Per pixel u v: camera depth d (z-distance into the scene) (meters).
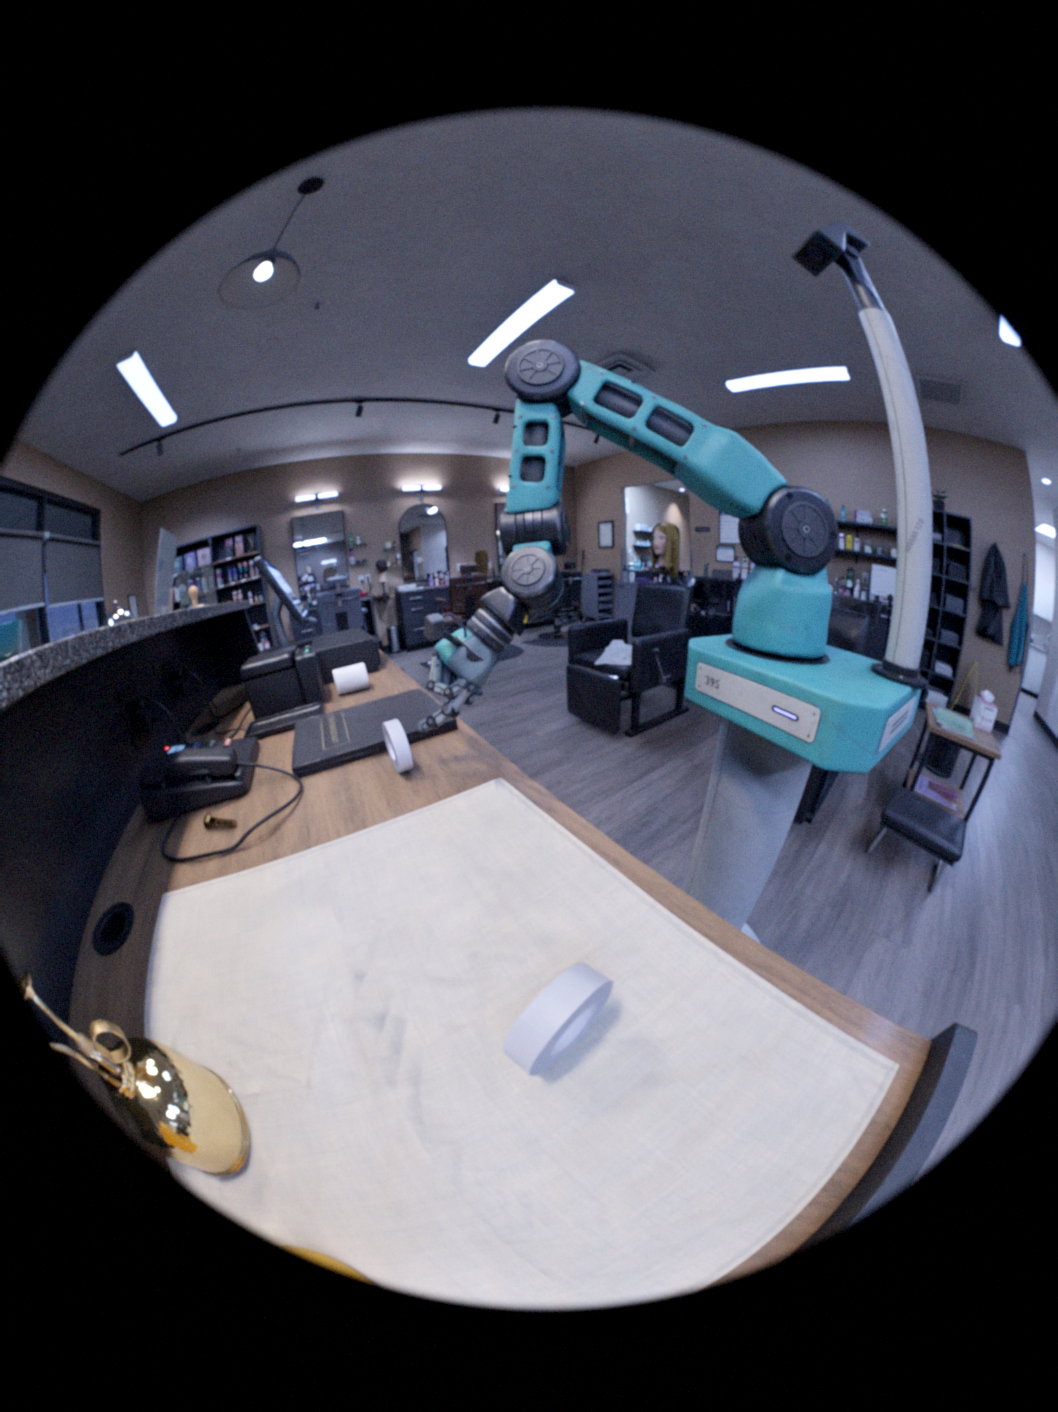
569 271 0.995
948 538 1.683
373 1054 0.135
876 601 1.667
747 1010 0.159
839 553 2.807
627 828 1.411
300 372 1.498
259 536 3.139
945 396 0.754
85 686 0.227
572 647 2.338
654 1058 0.143
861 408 1.715
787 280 0.646
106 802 0.242
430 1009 0.180
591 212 0.496
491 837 0.349
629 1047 0.153
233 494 2.870
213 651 0.919
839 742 0.282
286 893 0.258
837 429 2.219
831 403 1.883
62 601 0.863
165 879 0.227
